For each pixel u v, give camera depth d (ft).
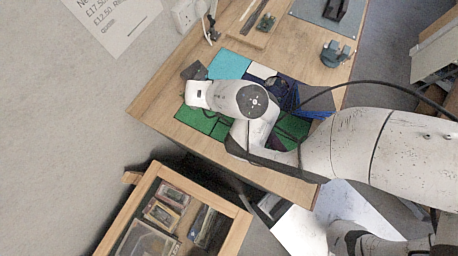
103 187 1.943
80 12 0.977
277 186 1.707
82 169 1.539
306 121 1.964
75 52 1.061
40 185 1.212
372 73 5.695
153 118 1.937
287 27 2.512
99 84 1.330
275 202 3.535
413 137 0.546
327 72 2.233
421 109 4.642
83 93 1.238
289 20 2.569
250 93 1.027
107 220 2.332
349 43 2.436
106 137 1.653
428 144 0.513
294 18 2.589
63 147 1.269
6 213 1.047
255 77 2.165
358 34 2.512
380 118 0.651
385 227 2.122
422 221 4.003
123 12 1.231
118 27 1.251
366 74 5.670
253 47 2.351
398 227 4.001
